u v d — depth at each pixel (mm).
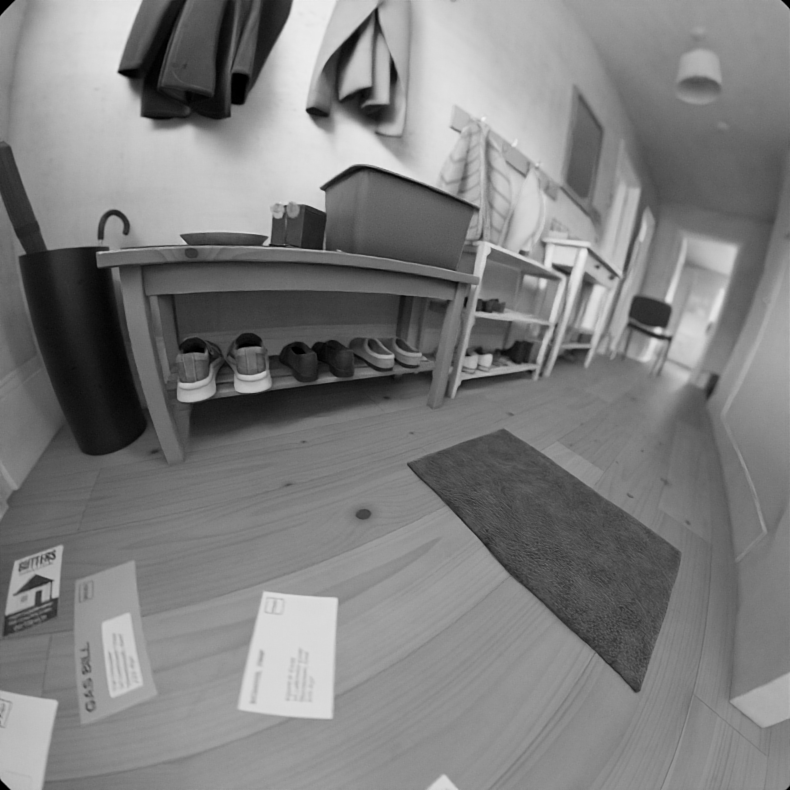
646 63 744
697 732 119
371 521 482
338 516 480
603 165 1384
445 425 840
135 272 323
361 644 285
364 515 492
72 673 128
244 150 525
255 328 786
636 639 266
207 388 498
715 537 445
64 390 360
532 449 756
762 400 629
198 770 110
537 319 1243
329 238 674
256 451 602
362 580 373
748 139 762
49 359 324
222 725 160
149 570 293
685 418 1277
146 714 137
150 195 452
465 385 1171
